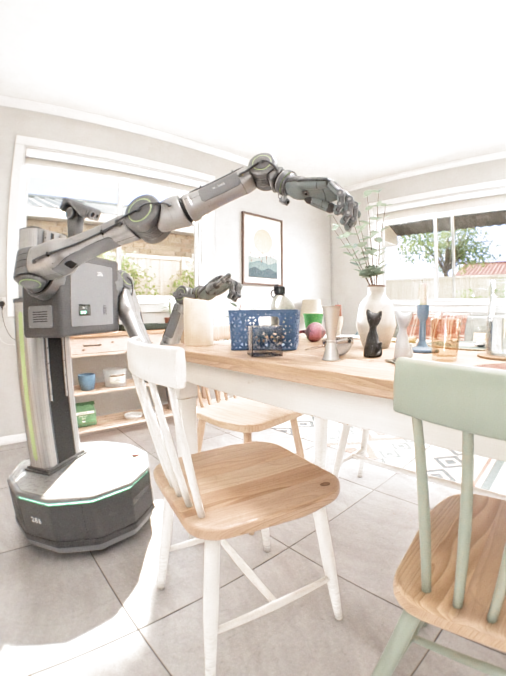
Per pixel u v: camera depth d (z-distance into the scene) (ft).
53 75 5.361
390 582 3.147
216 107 7.473
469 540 1.152
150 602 2.862
